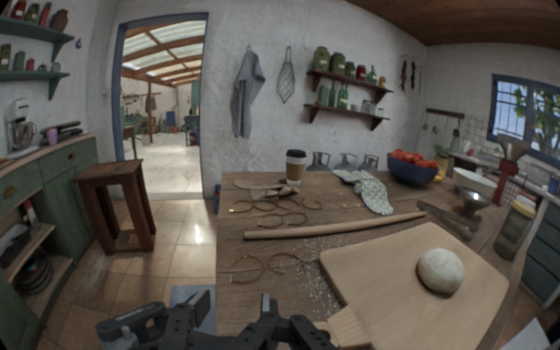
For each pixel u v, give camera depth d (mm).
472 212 404
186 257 1130
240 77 1525
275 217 401
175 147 4267
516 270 161
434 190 639
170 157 3397
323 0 1452
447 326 124
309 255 295
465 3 648
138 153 3564
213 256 1189
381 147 2350
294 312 192
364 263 256
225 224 358
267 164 2007
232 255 279
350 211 447
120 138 1546
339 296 207
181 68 4355
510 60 735
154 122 6533
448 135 1950
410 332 134
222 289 214
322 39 1640
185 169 2803
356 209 459
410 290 195
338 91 1909
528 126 748
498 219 387
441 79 1884
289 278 246
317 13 1508
